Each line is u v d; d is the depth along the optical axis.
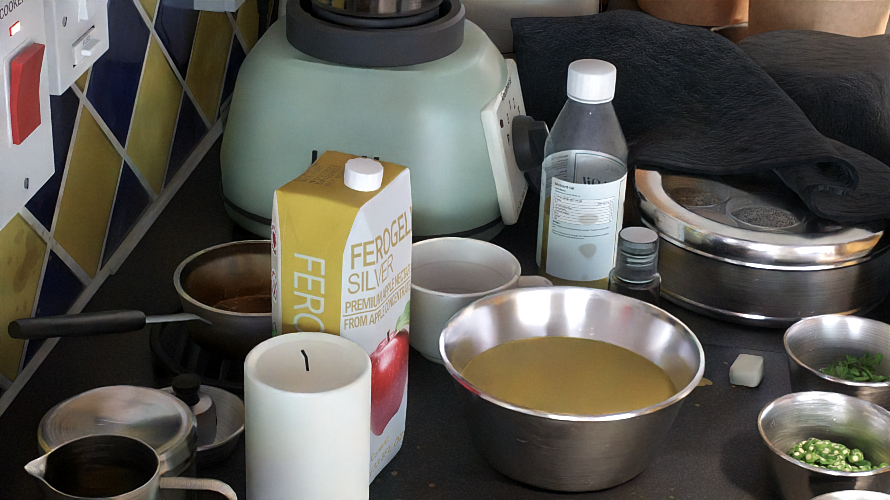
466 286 1.213
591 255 1.220
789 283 1.215
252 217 1.290
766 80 1.386
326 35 1.247
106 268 1.270
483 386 1.078
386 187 0.973
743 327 1.237
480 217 1.282
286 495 0.938
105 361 1.163
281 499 0.940
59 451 0.882
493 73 1.291
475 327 1.107
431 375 1.163
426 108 1.241
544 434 1.008
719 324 1.240
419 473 1.059
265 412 0.921
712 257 1.221
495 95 1.280
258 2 1.443
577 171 1.255
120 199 1.289
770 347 1.213
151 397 0.994
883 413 1.067
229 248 1.198
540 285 1.168
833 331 1.176
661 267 1.258
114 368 1.156
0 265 1.080
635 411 0.998
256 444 0.936
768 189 1.374
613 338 1.128
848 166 1.274
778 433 1.079
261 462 0.938
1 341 1.095
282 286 0.976
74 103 1.176
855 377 1.137
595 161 1.249
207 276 1.193
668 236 1.243
